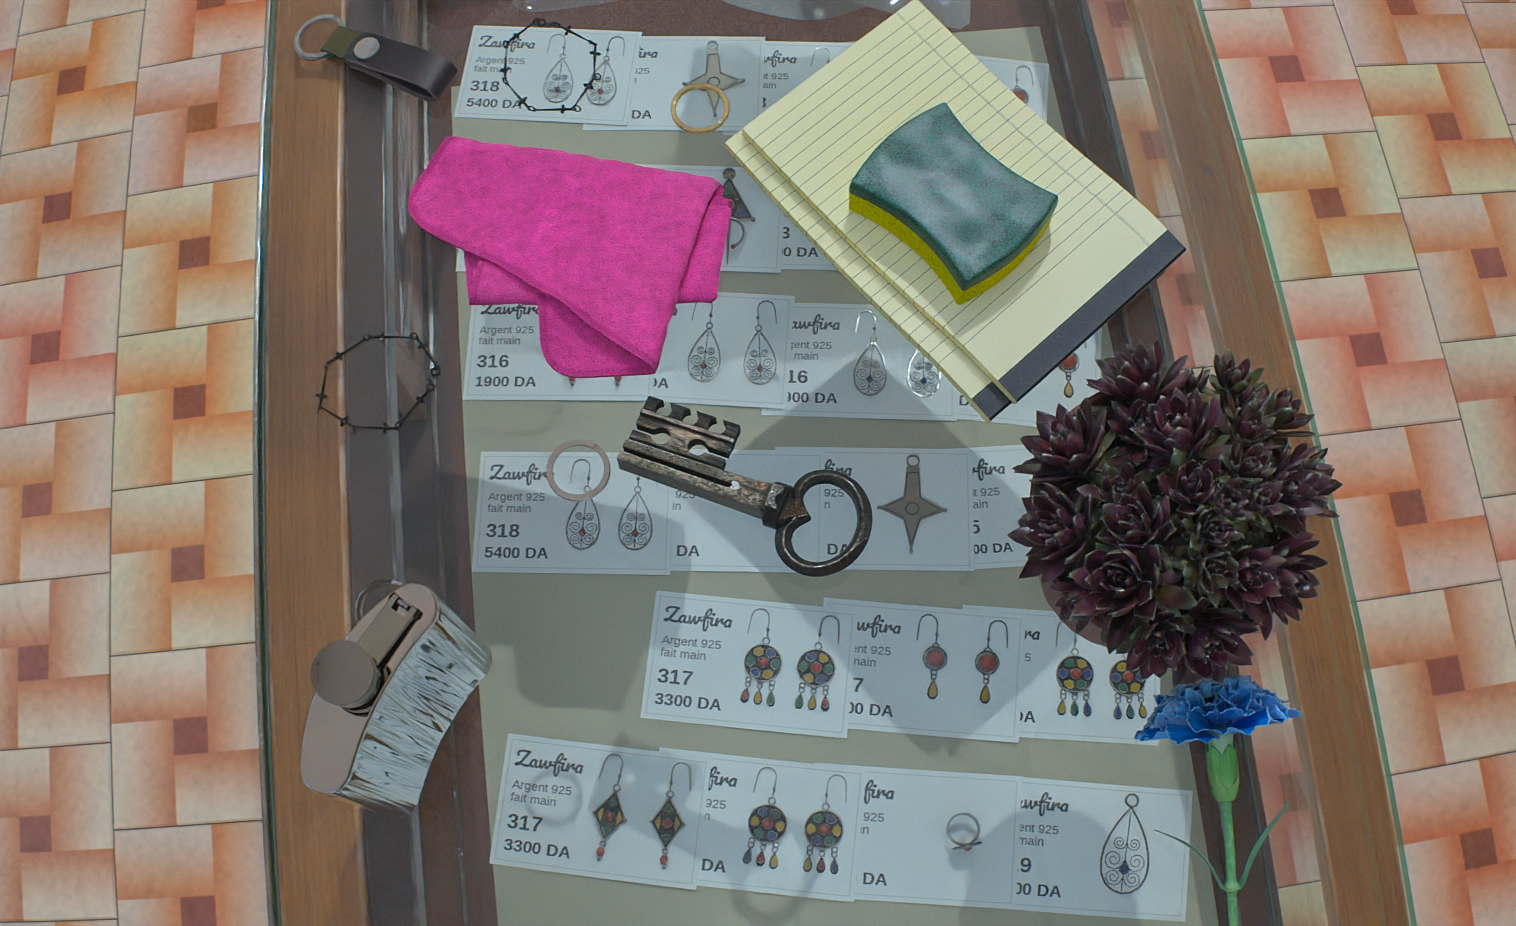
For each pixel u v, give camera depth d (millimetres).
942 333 727
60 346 1676
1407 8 1815
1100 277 728
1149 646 569
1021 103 763
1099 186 745
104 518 1608
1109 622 586
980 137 756
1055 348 718
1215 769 633
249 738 1530
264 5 1826
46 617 1571
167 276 1703
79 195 1742
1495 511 1597
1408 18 1810
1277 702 624
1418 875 1471
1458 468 1614
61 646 1561
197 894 1476
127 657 1557
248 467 1626
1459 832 1484
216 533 1602
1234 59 1786
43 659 1556
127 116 1777
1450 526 1592
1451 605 1564
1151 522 574
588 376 729
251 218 1725
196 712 1538
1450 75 1782
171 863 1486
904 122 757
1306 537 592
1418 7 1816
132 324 1684
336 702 549
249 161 1751
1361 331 1667
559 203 746
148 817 1502
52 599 1578
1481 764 1507
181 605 1576
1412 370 1652
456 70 778
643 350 722
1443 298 1681
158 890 1477
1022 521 611
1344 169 1736
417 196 761
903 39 767
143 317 1686
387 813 642
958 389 723
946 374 722
